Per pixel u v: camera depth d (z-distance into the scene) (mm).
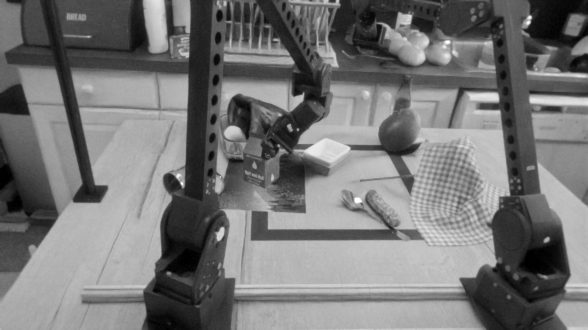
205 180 600
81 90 1434
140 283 770
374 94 1482
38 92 1432
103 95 1445
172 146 1216
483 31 783
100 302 728
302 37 793
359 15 1165
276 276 805
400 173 1165
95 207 952
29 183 1960
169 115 1490
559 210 1059
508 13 695
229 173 1109
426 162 1073
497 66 715
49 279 765
